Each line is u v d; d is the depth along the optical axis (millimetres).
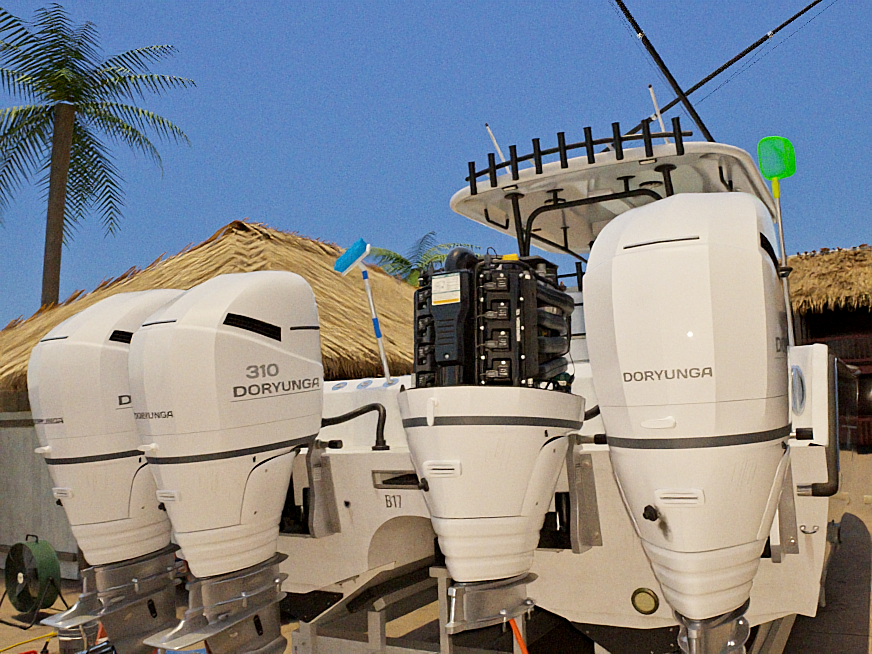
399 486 3488
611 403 2239
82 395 3413
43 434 3467
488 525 2486
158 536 3762
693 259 2075
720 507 2095
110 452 3474
